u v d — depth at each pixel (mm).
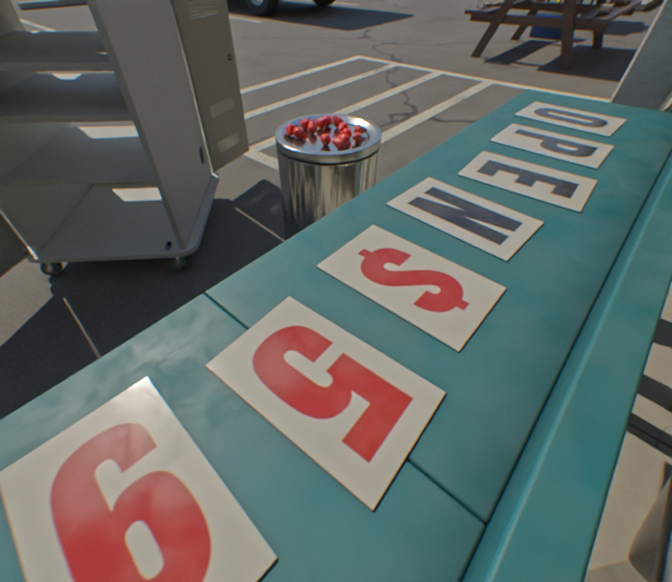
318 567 179
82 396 249
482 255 353
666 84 720
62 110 1125
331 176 925
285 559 181
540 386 249
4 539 191
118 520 193
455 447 220
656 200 349
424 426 228
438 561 180
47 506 199
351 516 194
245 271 341
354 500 200
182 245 1370
